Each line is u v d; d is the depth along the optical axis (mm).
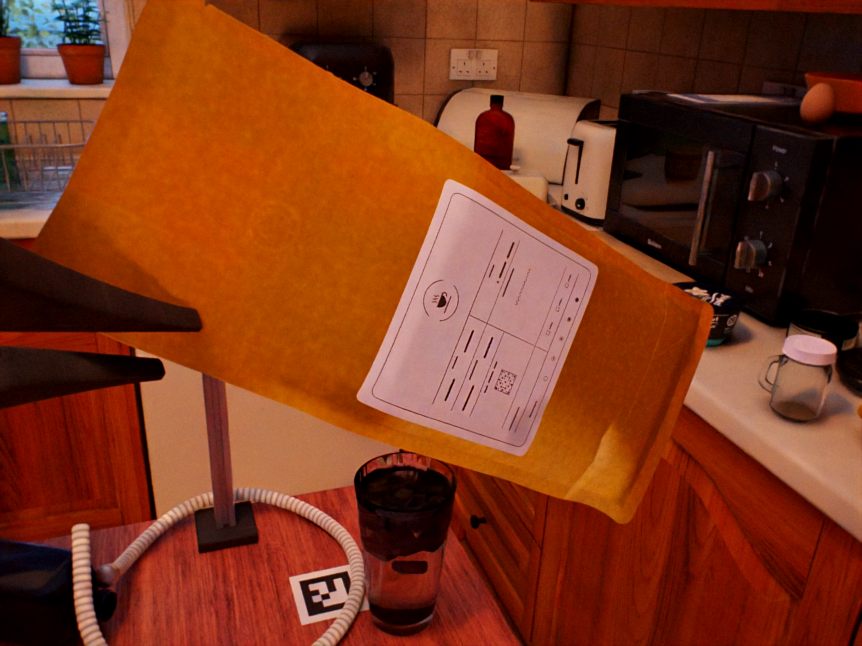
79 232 299
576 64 2258
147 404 1656
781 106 1248
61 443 1629
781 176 1011
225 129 315
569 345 386
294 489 1867
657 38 1884
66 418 1611
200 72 310
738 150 1083
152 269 309
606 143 1470
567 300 380
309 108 323
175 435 1707
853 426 823
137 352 1604
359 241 328
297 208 323
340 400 333
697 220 1115
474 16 2154
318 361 327
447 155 341
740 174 1084
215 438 744
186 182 313
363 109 329
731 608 912
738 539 895
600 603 1218
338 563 762
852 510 702
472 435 364
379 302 330
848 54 1368
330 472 1883
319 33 2036
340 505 848
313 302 325
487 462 382
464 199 339
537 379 378
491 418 367
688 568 986
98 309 269
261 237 320
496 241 351
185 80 309
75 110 1916
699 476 954
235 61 314
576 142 1498
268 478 1830
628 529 1117
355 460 1894
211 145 315
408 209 332
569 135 1853
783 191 1011
